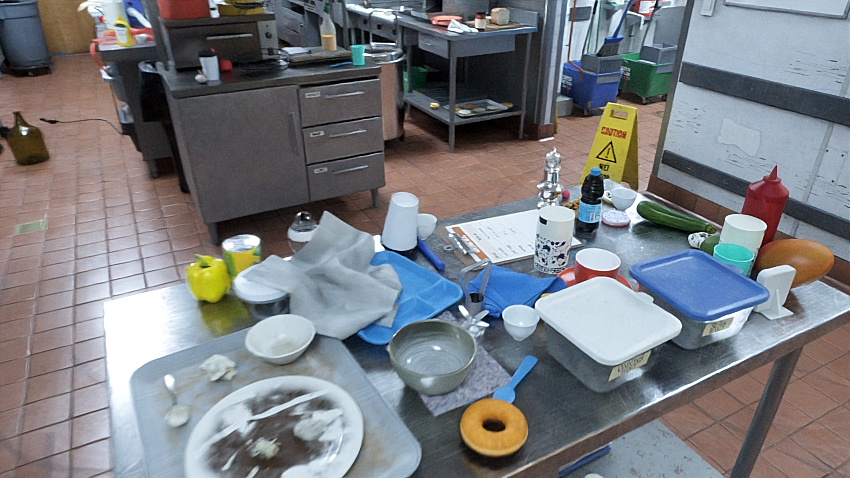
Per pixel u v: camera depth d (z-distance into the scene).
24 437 2.026
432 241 1.422
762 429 1.384
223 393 0.960
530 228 1.470
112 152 4.566
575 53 5.775
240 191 3.118
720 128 3.251
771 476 1.868
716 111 3.248
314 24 7.168
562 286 1.178
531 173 4.143
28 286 2.874
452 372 0.903
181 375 0.999
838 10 2.578
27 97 6.041
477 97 4.892
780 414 2.102
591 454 1.620
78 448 1.984
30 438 2.021
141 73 3.409
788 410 2.119
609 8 5.596
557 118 5.303
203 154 2.938
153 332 1.109
